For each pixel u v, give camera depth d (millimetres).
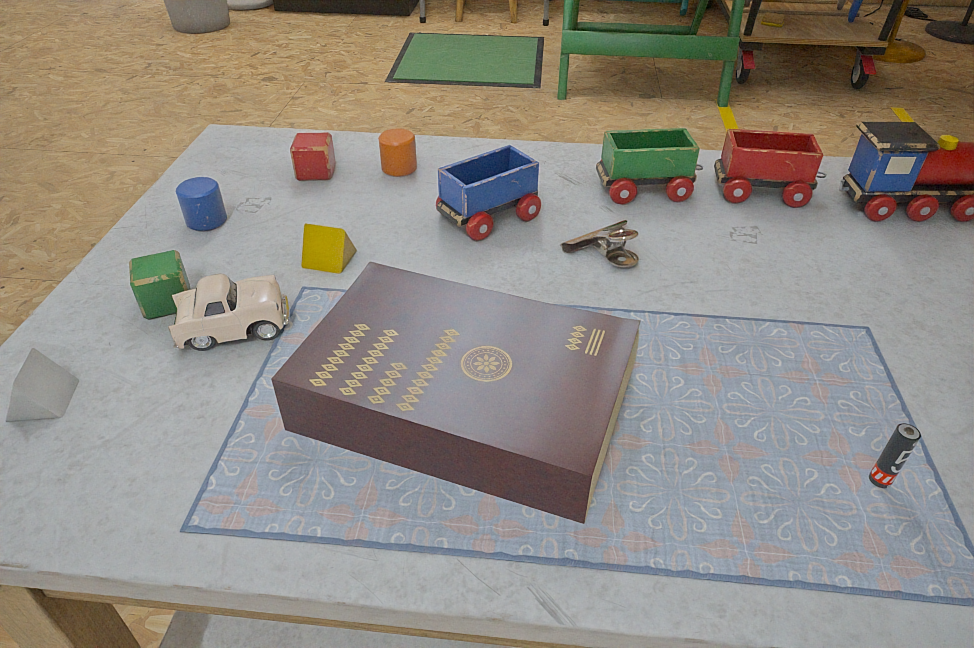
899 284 631
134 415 507
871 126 691
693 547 426
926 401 521
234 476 465
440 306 521
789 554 422
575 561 418
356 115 2226
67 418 505
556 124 2183
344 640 787
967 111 2271
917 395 526
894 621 393
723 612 396
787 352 559
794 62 2597
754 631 388
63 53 2633
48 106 2268
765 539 430
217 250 667
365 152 821
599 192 753
